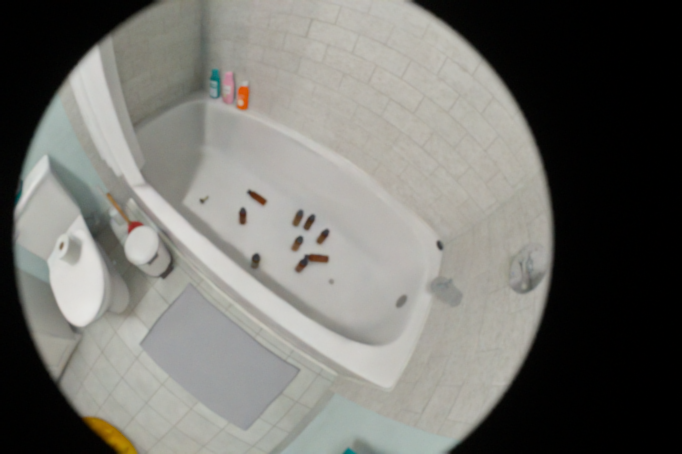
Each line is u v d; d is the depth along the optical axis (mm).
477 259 555
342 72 618
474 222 667
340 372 918
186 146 1222
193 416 761
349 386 809
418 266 847
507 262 373
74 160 620
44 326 434
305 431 730
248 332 1037
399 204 907
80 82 248
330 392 900
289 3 420
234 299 1023
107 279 655
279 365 977
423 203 828
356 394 708
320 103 797
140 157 692
